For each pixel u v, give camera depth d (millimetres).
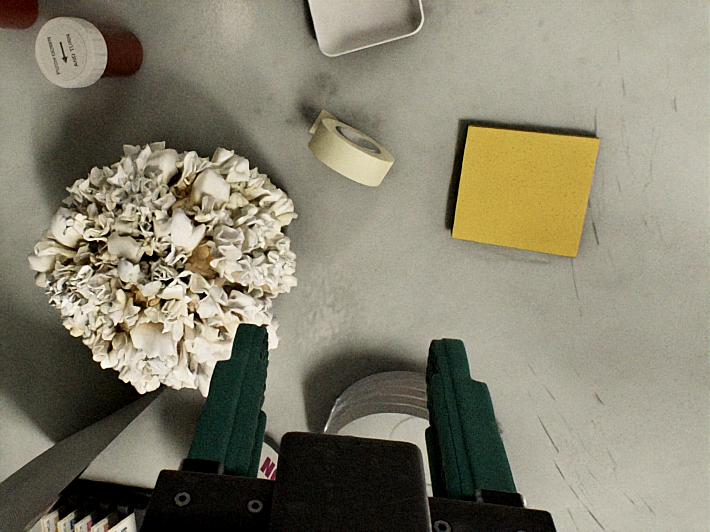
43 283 451
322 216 490
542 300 449
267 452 524
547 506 477
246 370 221
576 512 471
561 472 469
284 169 493
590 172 414
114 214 429
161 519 158
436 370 225
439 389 213
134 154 453
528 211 431
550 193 424
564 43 415
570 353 450
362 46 437
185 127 514
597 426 454
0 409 638
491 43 428
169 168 433
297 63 474
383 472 142
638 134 411
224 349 424
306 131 481
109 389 590
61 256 450
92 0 519
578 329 446
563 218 424
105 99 533
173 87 510
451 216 458
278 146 491
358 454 147
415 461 145
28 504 422
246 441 194
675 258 418
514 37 423
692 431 435
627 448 451
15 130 568
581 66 414
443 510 160
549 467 471
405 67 449
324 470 143
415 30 423
